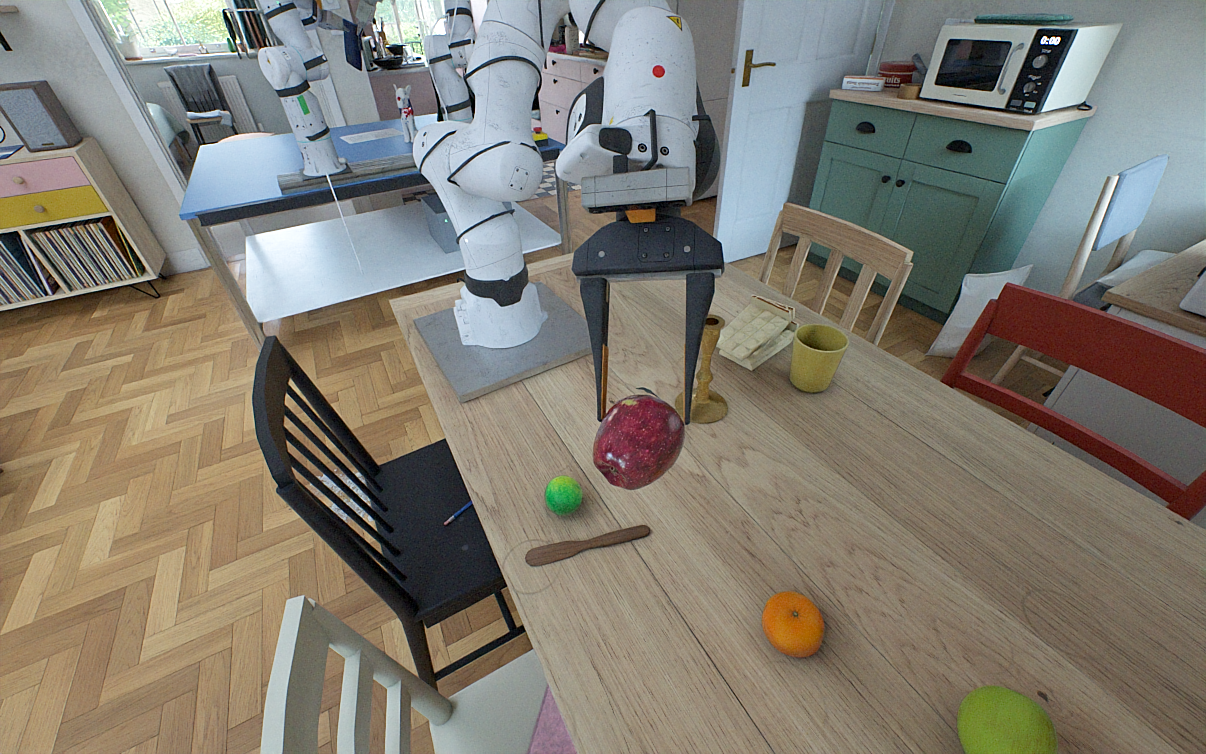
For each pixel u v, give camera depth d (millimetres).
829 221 1217
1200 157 1726
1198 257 1225
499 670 794
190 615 1348
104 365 2316
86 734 1134
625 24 466
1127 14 1769
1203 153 1718
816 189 2640
